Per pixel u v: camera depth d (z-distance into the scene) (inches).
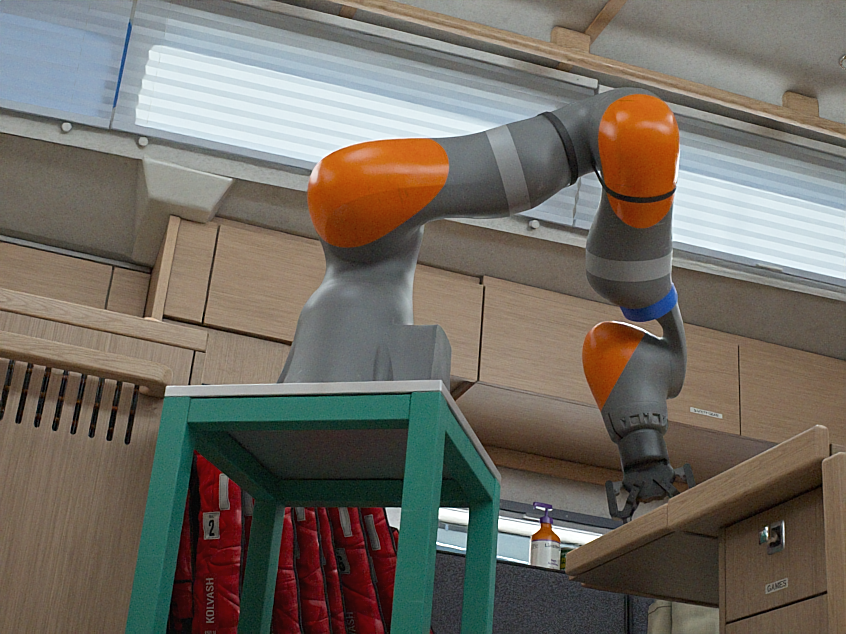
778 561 63.73
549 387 118.19
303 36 110.95
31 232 115.72
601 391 80.85
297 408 64.19
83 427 68.37
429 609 59.08
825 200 123.33
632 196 74.24
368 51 112.39
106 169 110.05
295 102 110.76
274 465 75.48
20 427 67.20
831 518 56.44
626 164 73.24
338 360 68.74
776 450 61.85
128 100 107.46
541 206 116.43
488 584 71.59
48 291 114.34
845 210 124.15
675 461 131.88
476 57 114.20
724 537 69.16
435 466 61.05
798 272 122.33
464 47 113.93
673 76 112.78
